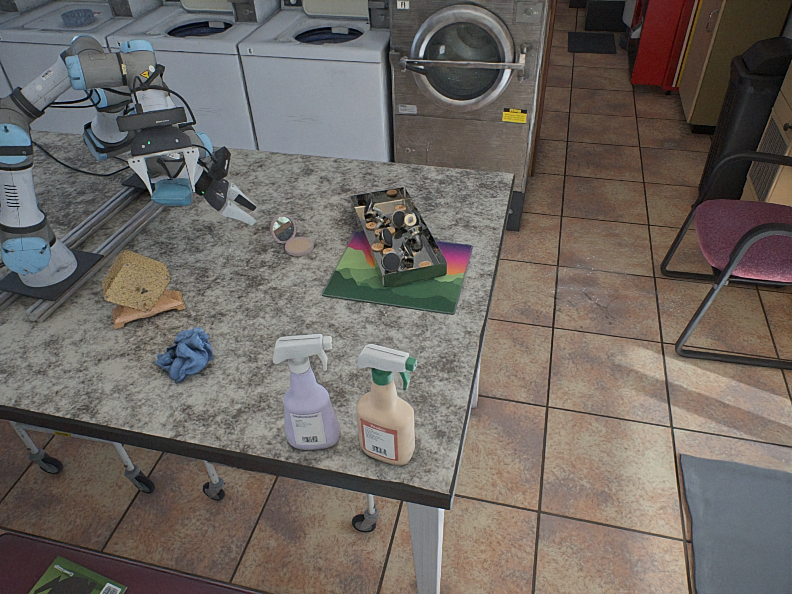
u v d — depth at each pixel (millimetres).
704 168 3352
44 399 1237
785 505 1978
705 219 2426
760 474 2063
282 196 1805
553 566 1858
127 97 1503
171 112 1163
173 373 1252
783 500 1991
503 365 2488
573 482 2073
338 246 1606
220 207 1452
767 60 2764
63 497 2091
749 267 2209
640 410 2294
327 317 1397
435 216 1699
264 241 1633
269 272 1531
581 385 2395
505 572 1848
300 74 2844
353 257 1561
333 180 1867
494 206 1728
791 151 2569
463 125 2876
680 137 3938
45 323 1412
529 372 2455
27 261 1293
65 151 2071
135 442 1186
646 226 3198
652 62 4286
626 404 2317
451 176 1863
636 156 3768
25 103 1227
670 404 2311
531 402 2339
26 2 3331
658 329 2617
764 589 1781
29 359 1325
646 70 4329
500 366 2484
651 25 4138
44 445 2259
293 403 1036
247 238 1647
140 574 1437
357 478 1082
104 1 3421
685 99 4053
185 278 1523
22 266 1294
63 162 2012
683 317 2668
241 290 1480
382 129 2927
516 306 2757
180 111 1168
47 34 3031
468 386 1228
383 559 1891
